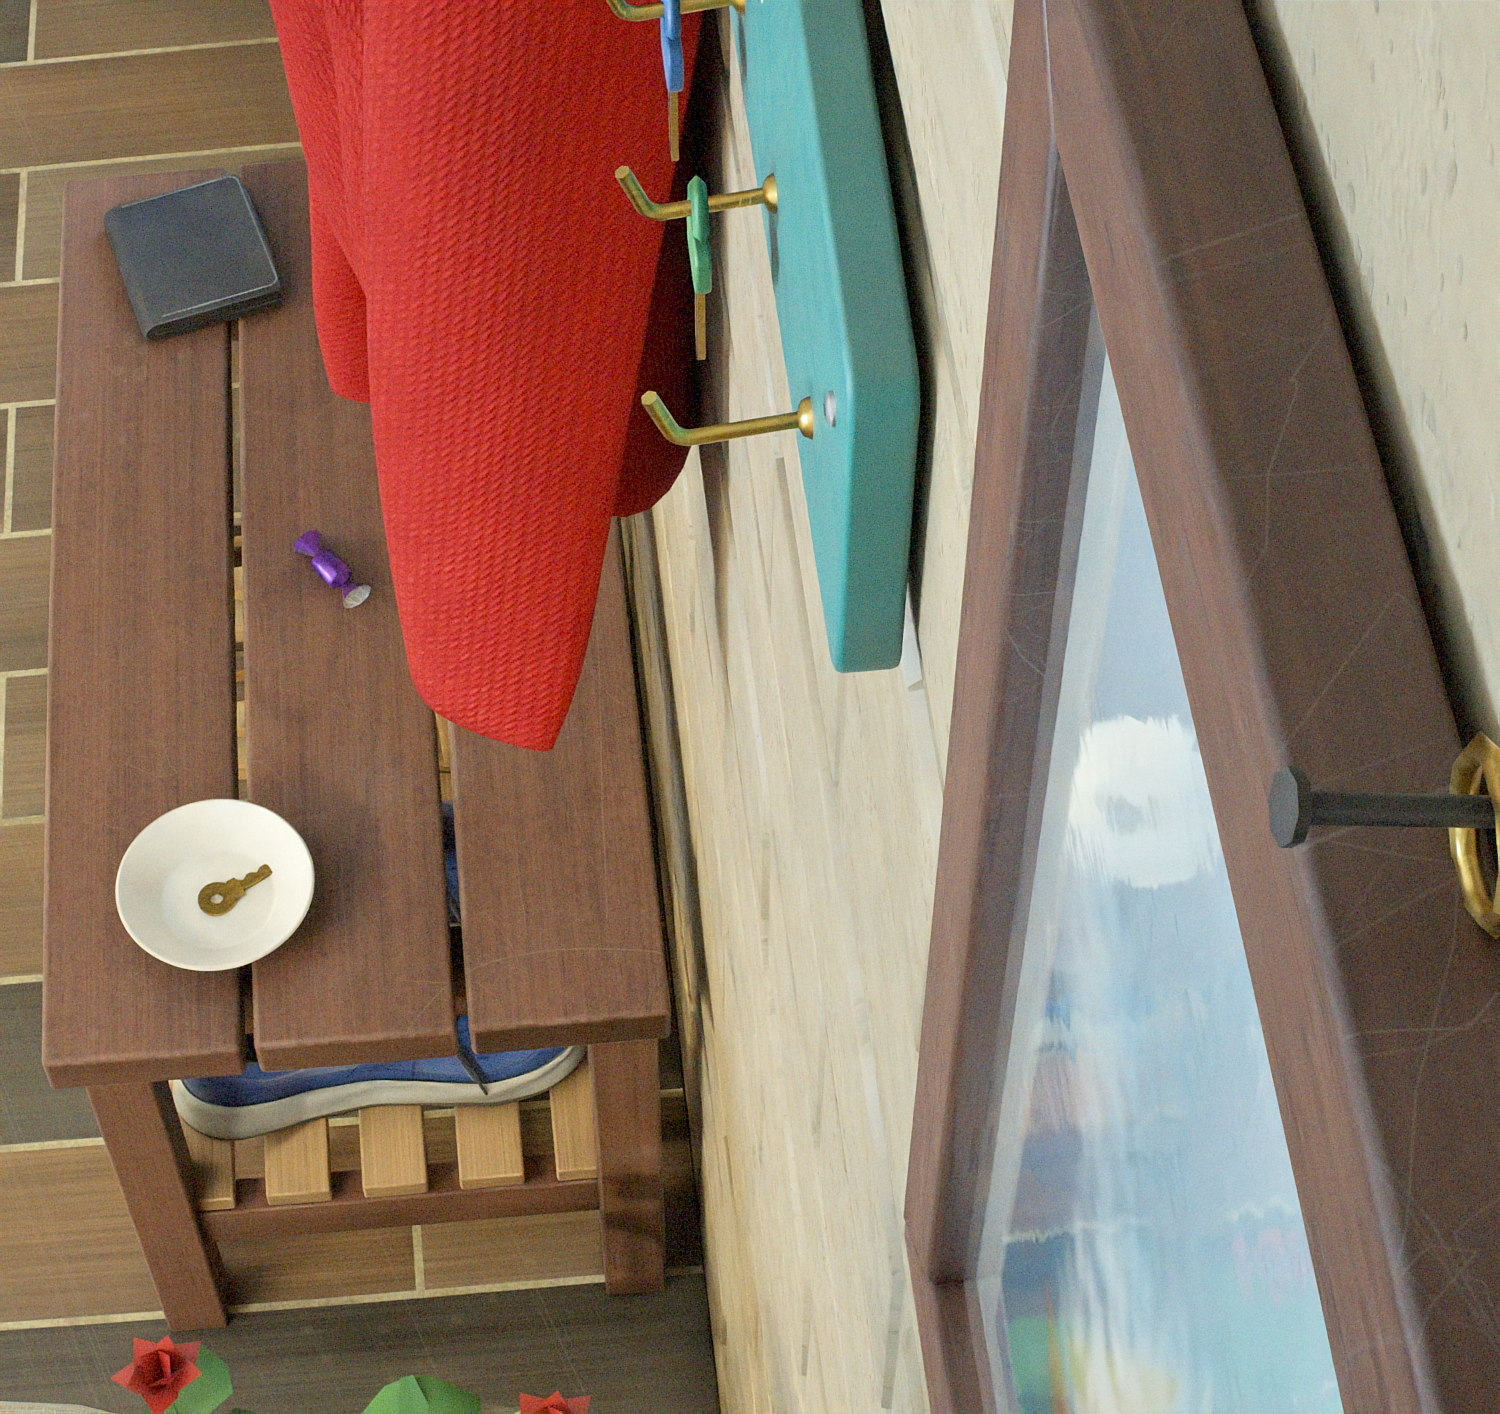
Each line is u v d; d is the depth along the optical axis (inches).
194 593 74.05
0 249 104.60
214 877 69.22
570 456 48.51
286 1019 67.57
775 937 48.17
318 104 48.14
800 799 40.79
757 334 42.15
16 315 102.87
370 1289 83.27
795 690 40.23
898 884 30.39
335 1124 86.09
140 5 111.42
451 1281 83.41
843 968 36.87
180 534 75.05
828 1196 42.10
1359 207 12.43
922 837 28.15
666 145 44.51
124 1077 67.62
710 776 61.70
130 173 106.58
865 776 33.27
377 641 73.28
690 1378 81.88
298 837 69.04
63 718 72.00
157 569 74.45
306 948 68.58
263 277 78.83
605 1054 72.88
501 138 43.40
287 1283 83.34
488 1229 84.30
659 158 44.62
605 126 43.69
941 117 23.68
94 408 77.29
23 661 94.87
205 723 71.94
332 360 57.05
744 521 47.26
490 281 45.52
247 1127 78.06
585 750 71.57
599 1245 84.06
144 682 72.58
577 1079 79.58
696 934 72.76
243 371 77.99
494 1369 81.98
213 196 80.44
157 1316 82.75
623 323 46.72
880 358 25.30
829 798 37.78
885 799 30.89
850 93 26.37
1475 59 10.77
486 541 49.97
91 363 78.13
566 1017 67.67
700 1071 75.73
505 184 44.07
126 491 75.80
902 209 26.47
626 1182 78.08
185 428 76.92
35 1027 87.68
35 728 93.47
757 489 44.23
